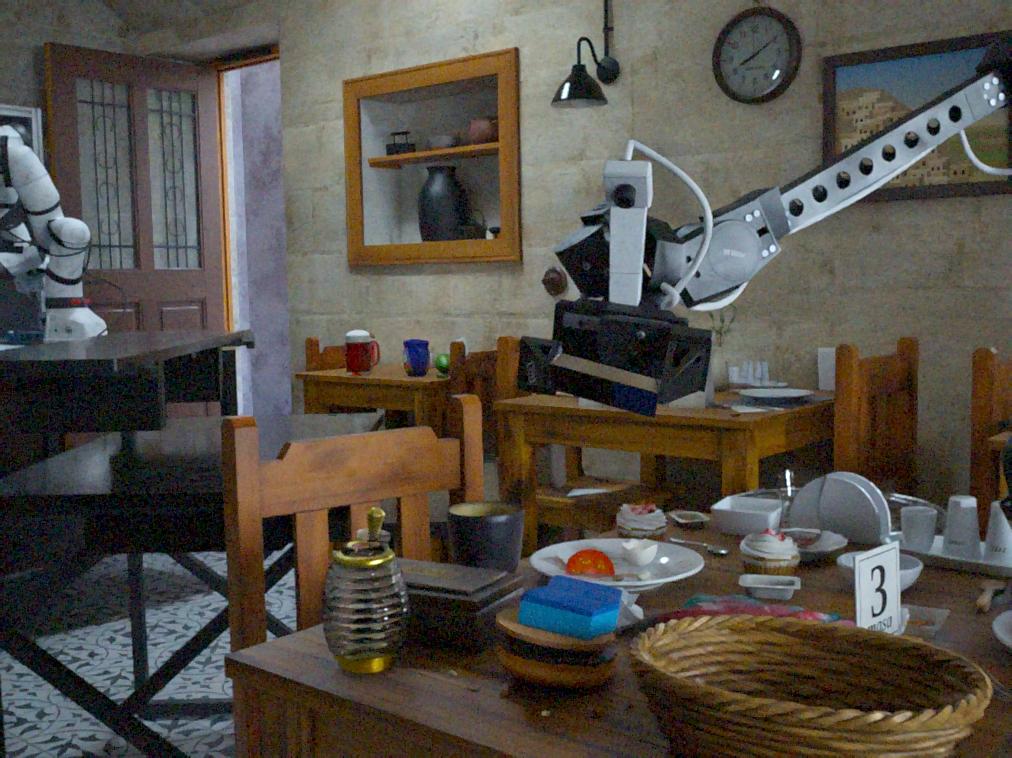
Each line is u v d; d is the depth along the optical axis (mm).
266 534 1957
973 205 3021
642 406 838
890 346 3202
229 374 3892
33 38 5125
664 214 3656
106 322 5245
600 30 3759
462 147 4243
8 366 1797
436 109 4570
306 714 996
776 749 712
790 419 2769
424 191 4379
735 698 716
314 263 4811
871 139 1010
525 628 922
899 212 3153
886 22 3131
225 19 5077
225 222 5810
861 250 3233
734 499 1533
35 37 5132
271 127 6237
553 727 849
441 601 1027
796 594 1188
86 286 5149
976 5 2970
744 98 3386
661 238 910
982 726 832
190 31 5256
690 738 760
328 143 4690
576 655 909
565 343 890
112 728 1953
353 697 918
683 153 3592
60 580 2272
